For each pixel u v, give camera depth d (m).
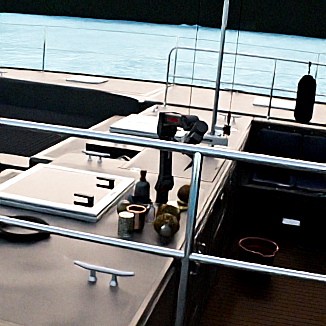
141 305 1.795
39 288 1.833
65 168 3.059
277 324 3.504
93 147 3.833
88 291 1.849
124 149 3.780
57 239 2.236
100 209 2.497
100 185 3.015
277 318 3.579
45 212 2.501
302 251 4.695
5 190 2.656
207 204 2.823
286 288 4.007
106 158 3.494
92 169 3.232
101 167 3.292
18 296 1.765
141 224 2.388
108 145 3.821
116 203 2.715
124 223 2.472
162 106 5.543
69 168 3.065
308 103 5.051
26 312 1.677
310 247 4.725
